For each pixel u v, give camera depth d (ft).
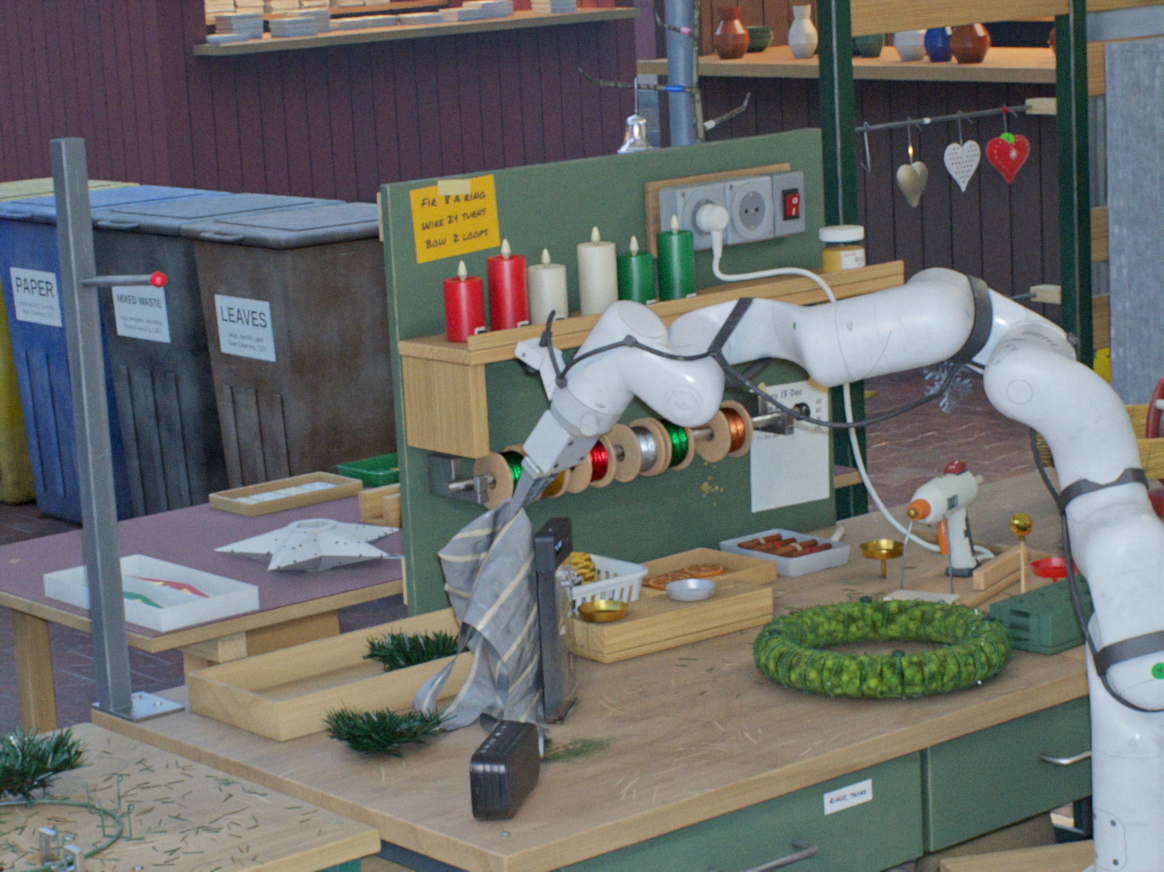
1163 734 9.634
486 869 9.076
